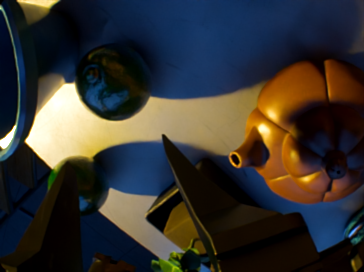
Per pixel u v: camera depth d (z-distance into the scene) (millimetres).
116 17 205
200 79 213
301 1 174
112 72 165
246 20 189
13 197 1724
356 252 80
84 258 1792
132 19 204
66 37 190
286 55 193
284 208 243
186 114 226
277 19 184
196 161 242
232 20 191
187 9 194
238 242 74
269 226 76
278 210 245
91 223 1610
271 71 200
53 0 208
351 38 175
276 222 76
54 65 172
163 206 256
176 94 221
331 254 88
